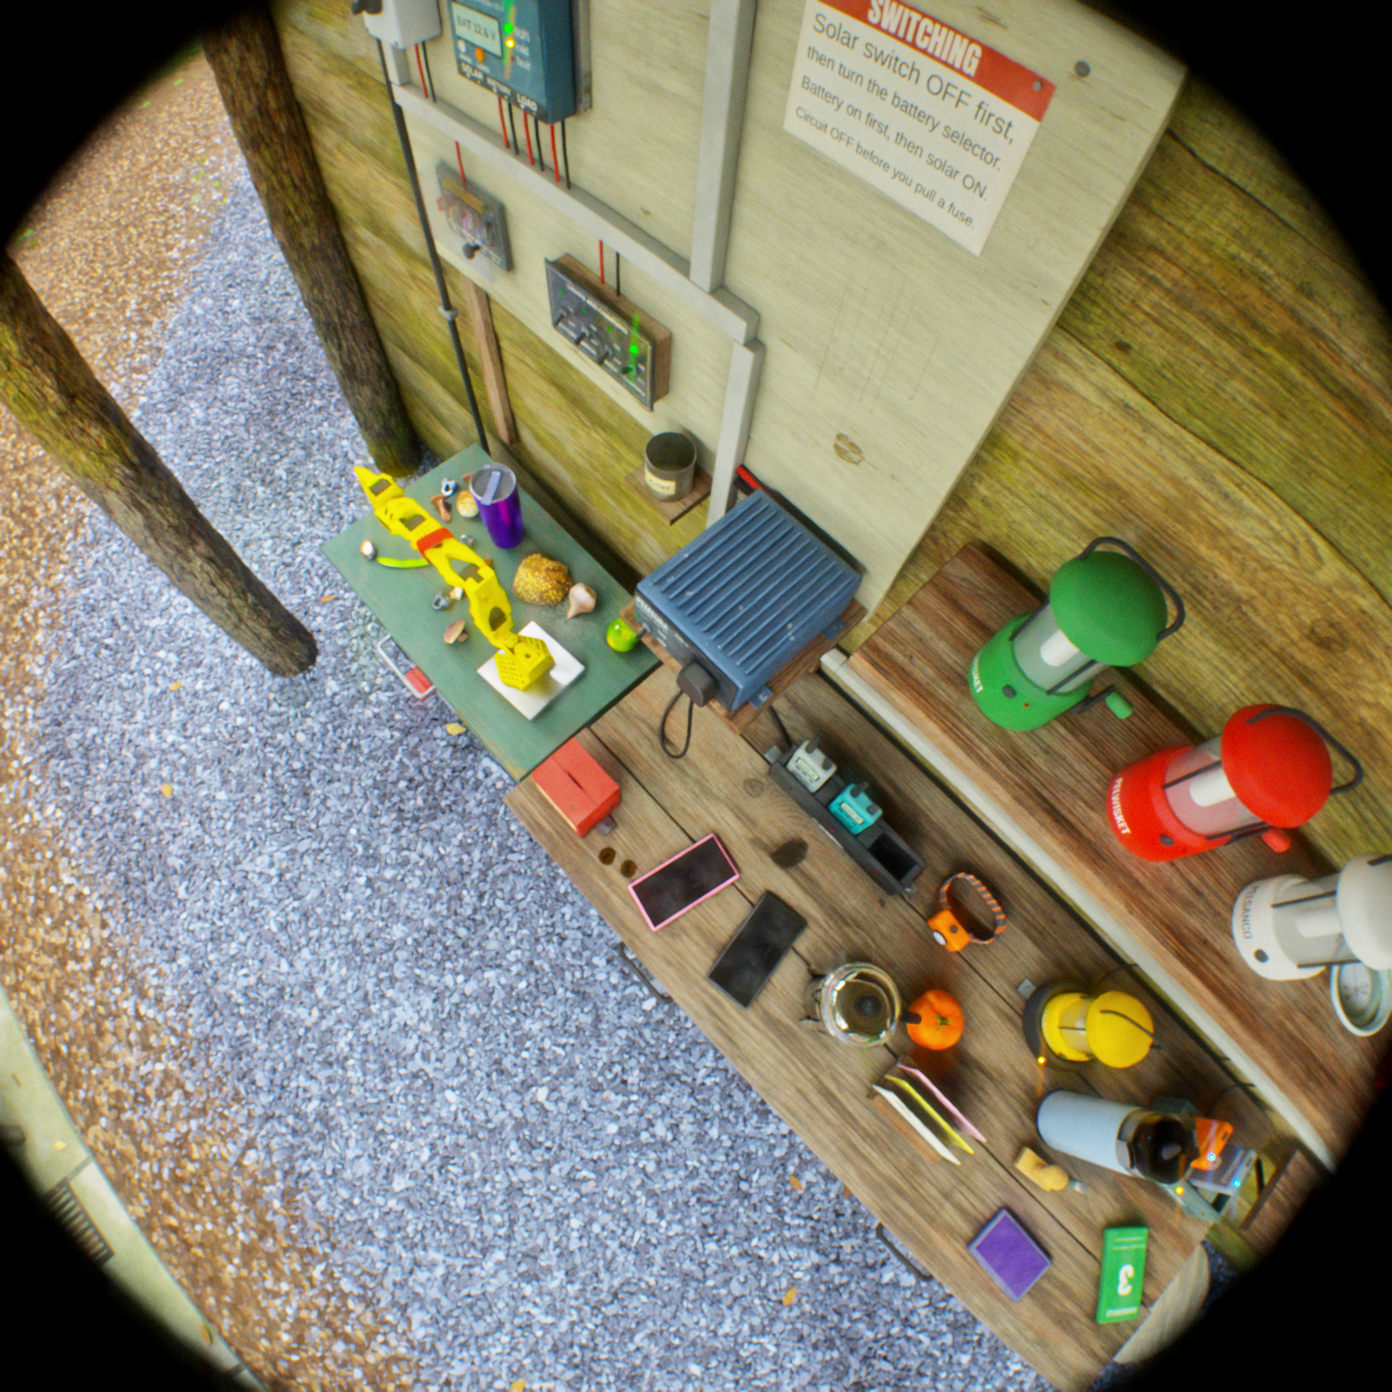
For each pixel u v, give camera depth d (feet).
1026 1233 2.823
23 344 2.949
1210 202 1.255
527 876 5.942
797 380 2.369
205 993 5.431
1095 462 1.891
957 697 2.146
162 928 5.604
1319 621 1.642
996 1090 3.082
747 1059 3.095
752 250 2.125
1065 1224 2.865
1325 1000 1.840
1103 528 1.997
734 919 3.320
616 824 3.457
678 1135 5.279
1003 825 3.235
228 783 6.091
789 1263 4.954
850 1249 5.016
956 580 2.304
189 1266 4.608
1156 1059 3.149
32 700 6.248
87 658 6.458
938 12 1.256
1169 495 1.780
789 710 3.730
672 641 2.657
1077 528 2.065
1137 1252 2.764
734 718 2.714
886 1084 2.982
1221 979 1.860
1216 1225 4.506
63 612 6.616
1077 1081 3.105
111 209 9.157
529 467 5.305
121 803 5.956
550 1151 5.190
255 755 6.204
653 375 2.798
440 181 3.127
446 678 4.398
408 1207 4.957
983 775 2.067
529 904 5.883
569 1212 5.065
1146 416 1.702
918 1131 2.919
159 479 4.147
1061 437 1.925
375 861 5.965
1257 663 1.853
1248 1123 3.032
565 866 3.370
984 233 1.546
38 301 2.994
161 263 8.618
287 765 6.235
